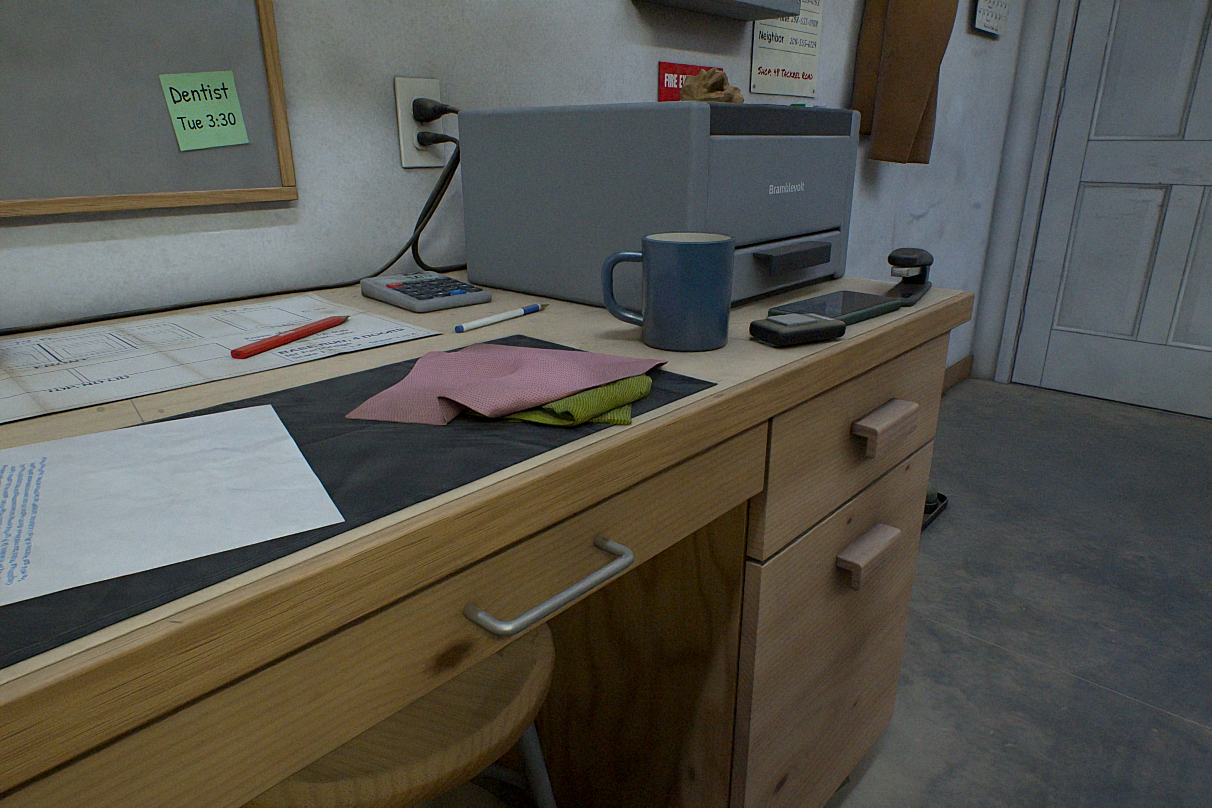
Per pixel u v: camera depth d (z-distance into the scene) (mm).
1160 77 2535
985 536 1900
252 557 350
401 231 1069
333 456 460
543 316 825
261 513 390
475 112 917
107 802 316
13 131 726
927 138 1976
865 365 747
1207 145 2495
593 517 514
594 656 925
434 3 1030
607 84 1299
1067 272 2861
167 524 378
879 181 2161
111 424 516
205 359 664
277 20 888
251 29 859
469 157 942
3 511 392
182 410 542
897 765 1208
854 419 807
